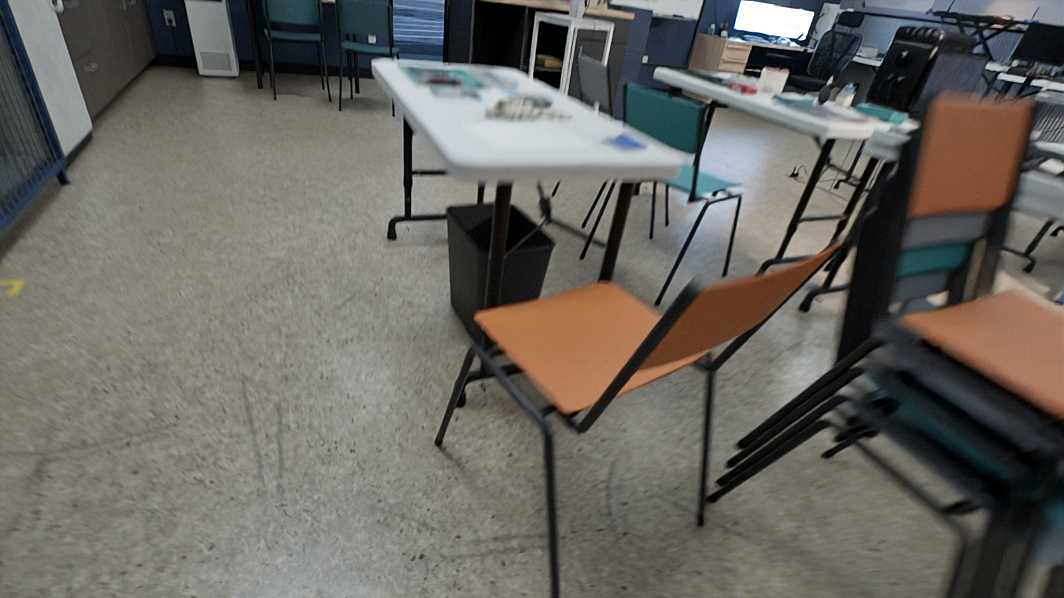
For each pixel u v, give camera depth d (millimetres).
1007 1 5421
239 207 2392
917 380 966
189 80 4293
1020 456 786
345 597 1002
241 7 4598
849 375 920
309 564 1047
